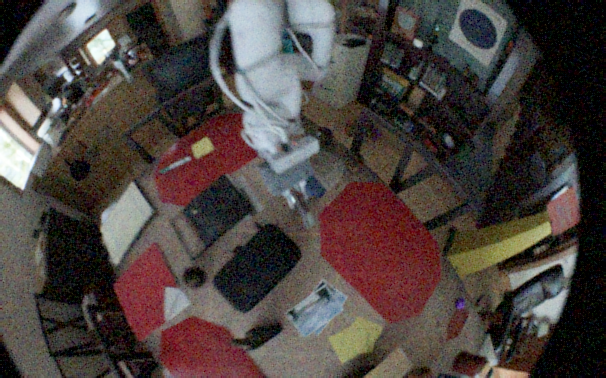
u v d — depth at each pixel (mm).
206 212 504
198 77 953
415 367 268
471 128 784
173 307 417
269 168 351
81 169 1060
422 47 717
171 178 583
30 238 418
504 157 941
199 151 604
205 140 623
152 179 596
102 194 1512
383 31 815
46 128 673
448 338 274
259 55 201
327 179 496
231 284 404
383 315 364
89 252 956
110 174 1466
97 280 786
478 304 701
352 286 407
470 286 840
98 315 624
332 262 437
